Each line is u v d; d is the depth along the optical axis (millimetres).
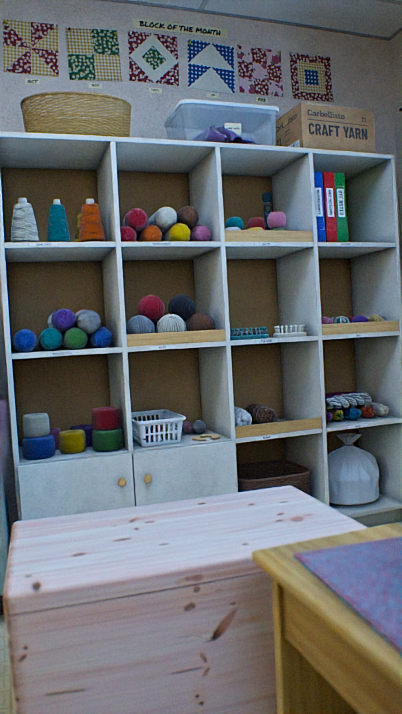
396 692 657
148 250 2134
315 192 2287
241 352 2542
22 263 2233
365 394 2465
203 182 2265
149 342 2056
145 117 2388
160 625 1106
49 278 2268
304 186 2291
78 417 2319
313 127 2277
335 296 2689
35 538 1322
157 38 2392
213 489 2127
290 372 2524
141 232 2148
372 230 2527
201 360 2442
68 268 2291
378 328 2368
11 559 1195
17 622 1029
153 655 1104
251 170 2451
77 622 1060
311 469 2398
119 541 1277
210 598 1133
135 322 2080
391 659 637
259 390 2575
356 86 2716
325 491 2302
